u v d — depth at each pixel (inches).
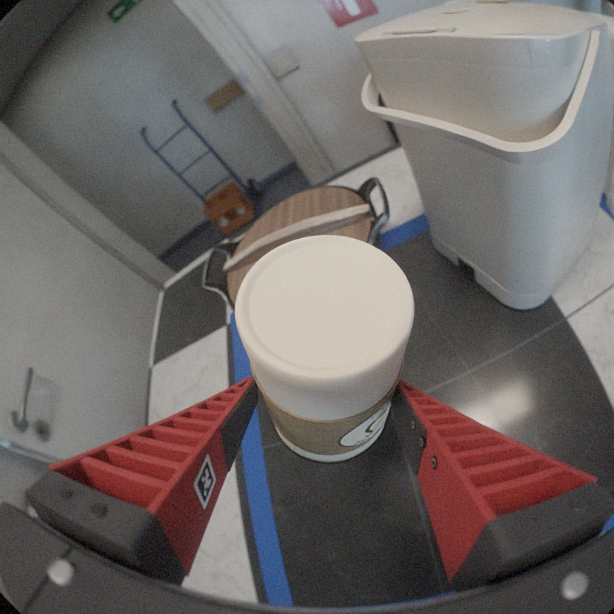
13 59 25.65
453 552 2.10
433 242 16.41
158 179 88.31
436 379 13.21
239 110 77.24
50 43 34.95
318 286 4.42
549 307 11.68
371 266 4.60
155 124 72.91
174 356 24.18
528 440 9.58
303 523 12.38
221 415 3.98
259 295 4.39
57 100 51.93
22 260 23.44
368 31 7.50
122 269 41.55
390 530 10.47
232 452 4.01
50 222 29.49
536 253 8.98
